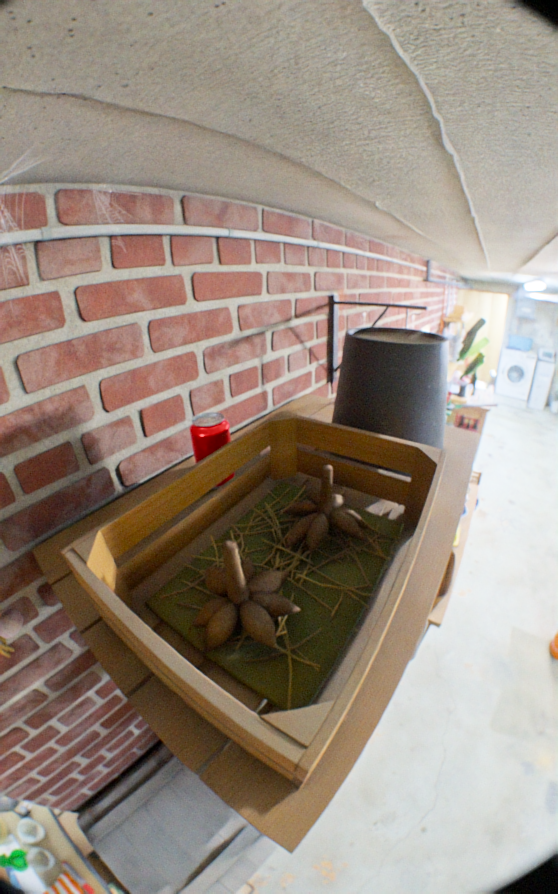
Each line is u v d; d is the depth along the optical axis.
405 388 0.456
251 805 0.157
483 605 1.779
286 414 0.509
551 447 3.472
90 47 0.106
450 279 2.733
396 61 0.139
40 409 0.402
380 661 0.260
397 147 0.301
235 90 0.191
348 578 0.337
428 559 0.366
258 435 0.477
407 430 0.479
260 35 0.122
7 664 0.406
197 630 0.290
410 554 0.237
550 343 4.360
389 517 0.437
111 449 0.513
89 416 0.467
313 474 0.521
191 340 0.590
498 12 0.061
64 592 0.347
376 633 0.181
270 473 0.533
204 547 0.411
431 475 0.365
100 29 0.092
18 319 0.344
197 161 0.351
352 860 0.676
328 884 0.590
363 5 0.086
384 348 0.449
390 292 1.397
